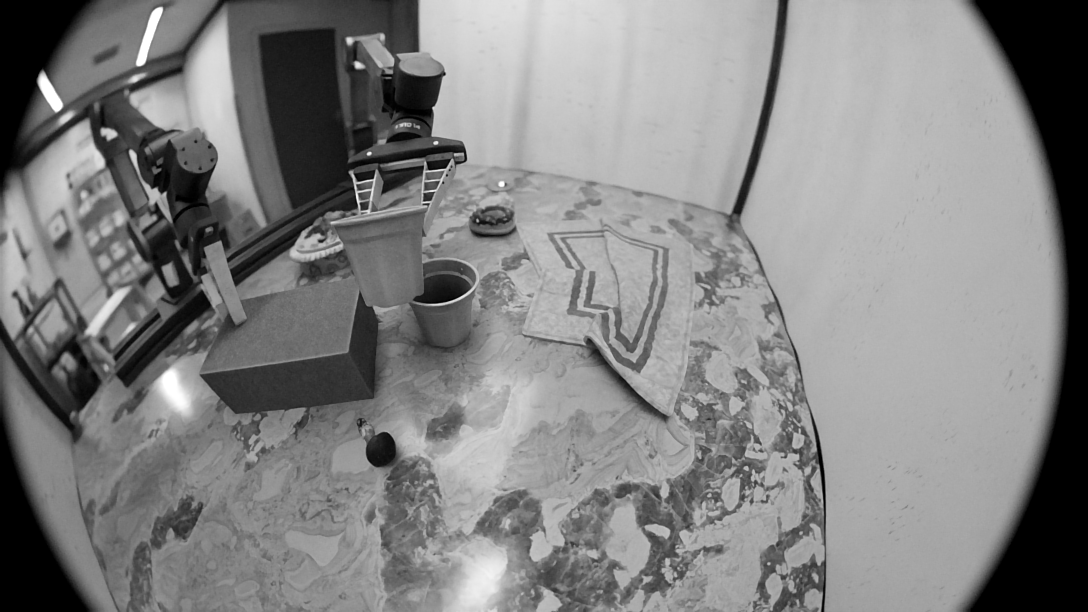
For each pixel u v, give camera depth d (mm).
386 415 300
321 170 2677
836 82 272
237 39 1205
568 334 401
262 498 201
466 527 220
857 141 252
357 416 294
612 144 830
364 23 2256
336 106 2511
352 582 165
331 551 182
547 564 198
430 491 242
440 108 941
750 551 185
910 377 146
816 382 304
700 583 172
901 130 155
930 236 132
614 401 328
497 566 195
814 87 352
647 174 849
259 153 1951
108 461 128
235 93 1472
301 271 500
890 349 184
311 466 241
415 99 322
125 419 191
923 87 93
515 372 356
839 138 298
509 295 465
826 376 285
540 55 733
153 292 1766
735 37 509
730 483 244
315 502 214
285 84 1870
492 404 321
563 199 785
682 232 678
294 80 1933
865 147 233
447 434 290
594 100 770
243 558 147
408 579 178
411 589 171
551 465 270
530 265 531
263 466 227
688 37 563
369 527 207
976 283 72
